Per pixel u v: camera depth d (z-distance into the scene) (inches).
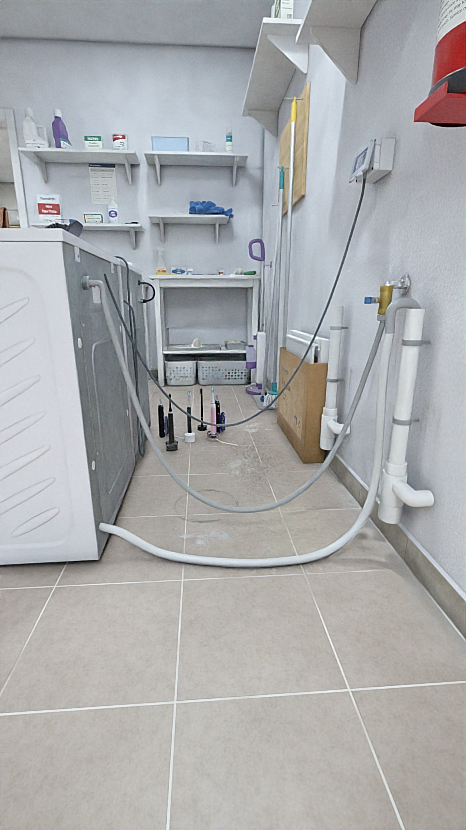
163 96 121.30
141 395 74.40
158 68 119.22
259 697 28.15
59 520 40.57
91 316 41.16
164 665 30.62
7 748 24.94
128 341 62.02
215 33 112.81
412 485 41.35
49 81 118.20
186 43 117.16
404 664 30.68
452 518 34.82
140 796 22.52
